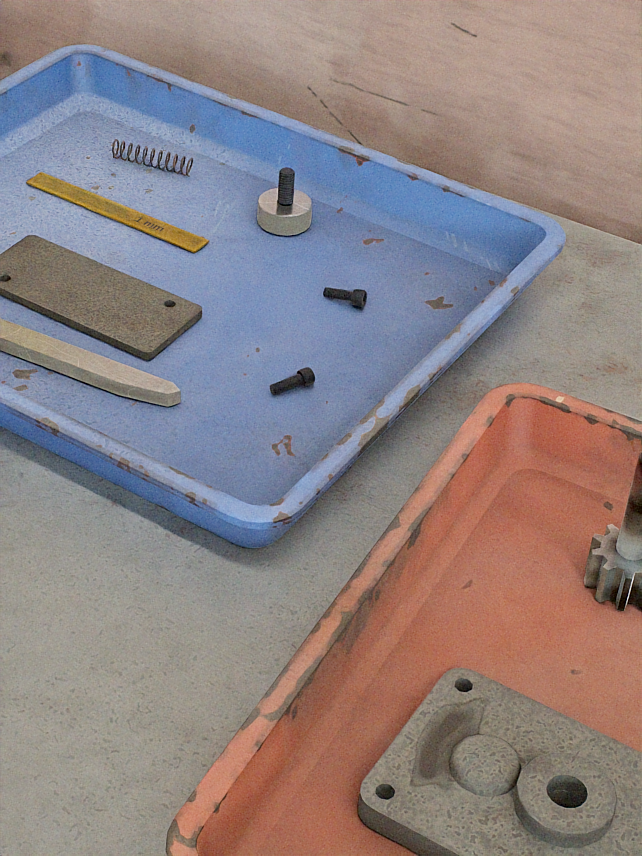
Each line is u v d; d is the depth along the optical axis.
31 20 0.969
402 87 0.864
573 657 0.590
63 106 0.860
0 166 0.817
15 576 0.607
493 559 0.626
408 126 0.876
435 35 0.837
